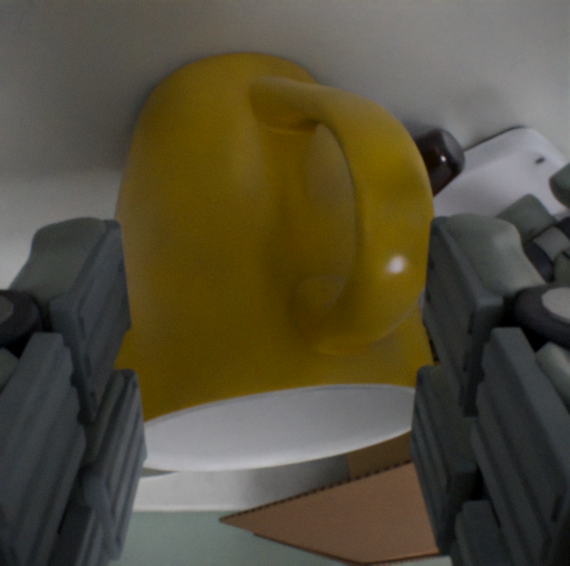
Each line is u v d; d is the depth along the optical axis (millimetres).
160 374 176
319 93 169
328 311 158
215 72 216
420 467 131
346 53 232
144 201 199
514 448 82
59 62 215
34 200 281
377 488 388
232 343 171
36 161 258
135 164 212
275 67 220
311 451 243
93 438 115
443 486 113
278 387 167
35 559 76
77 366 100
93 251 110
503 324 99
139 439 133
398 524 439
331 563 668
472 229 113
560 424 74
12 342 89
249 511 438
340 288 175
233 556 599
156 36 213
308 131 203
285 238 182
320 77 241
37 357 85
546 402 78
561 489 69
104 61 218
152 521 562
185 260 183
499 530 99
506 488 85
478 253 107
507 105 269
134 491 128
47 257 107
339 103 161
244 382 167
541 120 281
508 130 285
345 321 155
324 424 244
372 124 155
